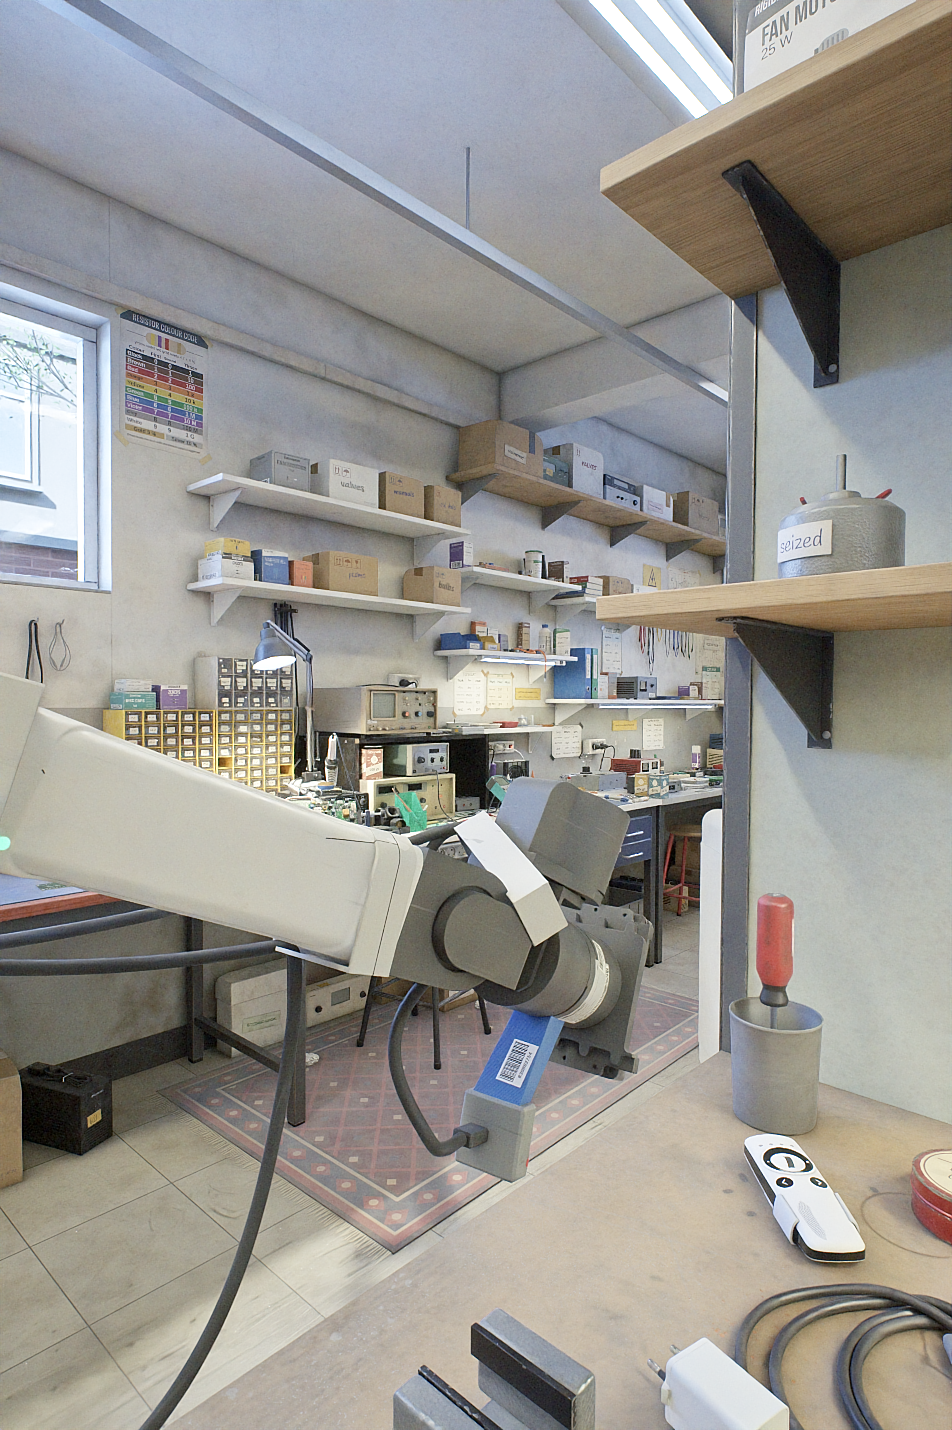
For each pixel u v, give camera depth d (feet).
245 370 9.423
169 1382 4.745
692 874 15.818
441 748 10.080
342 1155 7.090
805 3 2.008
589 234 8.868
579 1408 1.142
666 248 9.133
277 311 9.718
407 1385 1.149
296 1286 5.527
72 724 0.907
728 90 6.458
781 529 2.190
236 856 1.034
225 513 8.981
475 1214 6.313
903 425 2.459
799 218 2.326
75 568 18.358
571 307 8.608
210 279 9.078
